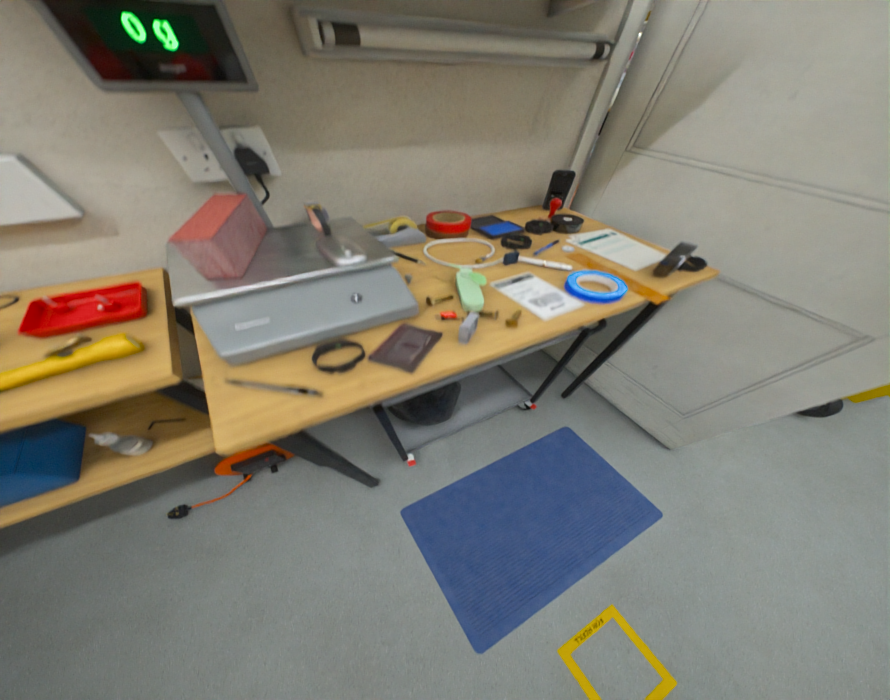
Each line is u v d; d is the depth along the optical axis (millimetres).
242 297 428
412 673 772
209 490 1067
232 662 774
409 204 773
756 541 1017
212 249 384
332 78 513
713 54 612
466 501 1069
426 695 747
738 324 818
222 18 349
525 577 919
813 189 591
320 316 448
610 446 1246
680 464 1202
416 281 613
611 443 1256
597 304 580
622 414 1361
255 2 415
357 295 468
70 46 321
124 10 317
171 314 530
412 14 493
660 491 1123
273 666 772
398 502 1062
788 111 572
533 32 559
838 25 488
